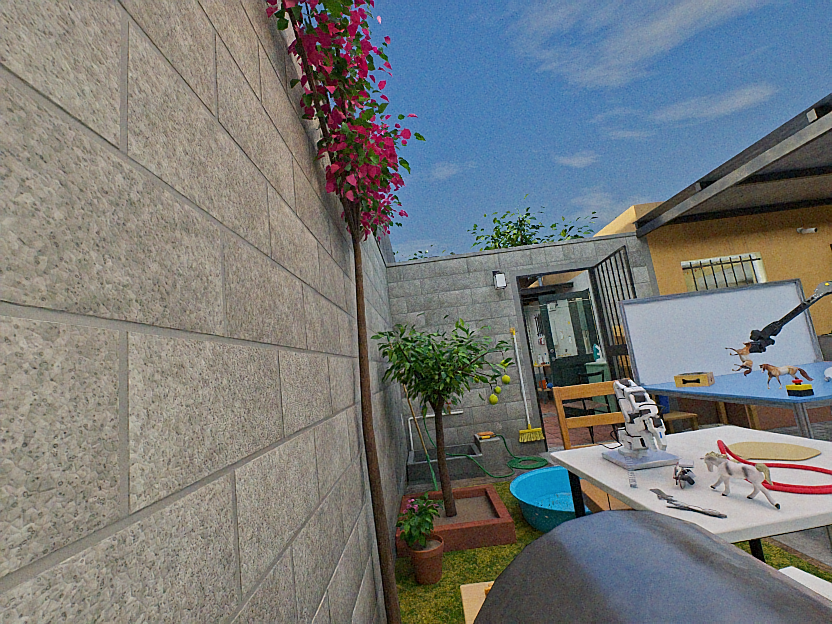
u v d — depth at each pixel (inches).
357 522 50.45
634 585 10.70
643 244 170.06
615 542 13.03
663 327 119.80
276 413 28.42
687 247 169.30
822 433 131.71
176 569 15.82
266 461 25.68
